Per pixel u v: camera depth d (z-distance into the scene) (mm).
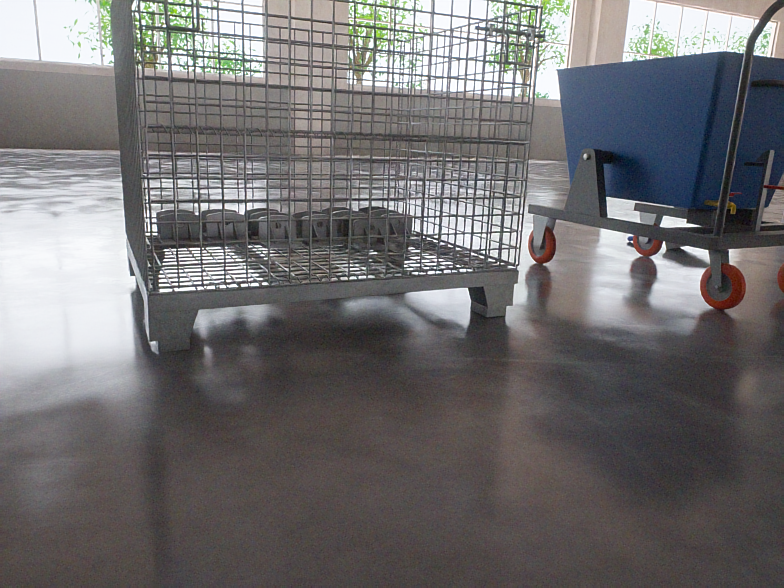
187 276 1508
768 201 2203
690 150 2015
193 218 1935
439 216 1627
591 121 2379
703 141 1966
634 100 2173
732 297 1932
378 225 1994
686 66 1959
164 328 1403
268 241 1444
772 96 1999
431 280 1662
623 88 2204
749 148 2051
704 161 1989
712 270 1981
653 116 2115
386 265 1592
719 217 1880
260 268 1658
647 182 2202
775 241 2000
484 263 1725
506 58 1559
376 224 1990
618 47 16215
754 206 2181
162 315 1394
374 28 1430
